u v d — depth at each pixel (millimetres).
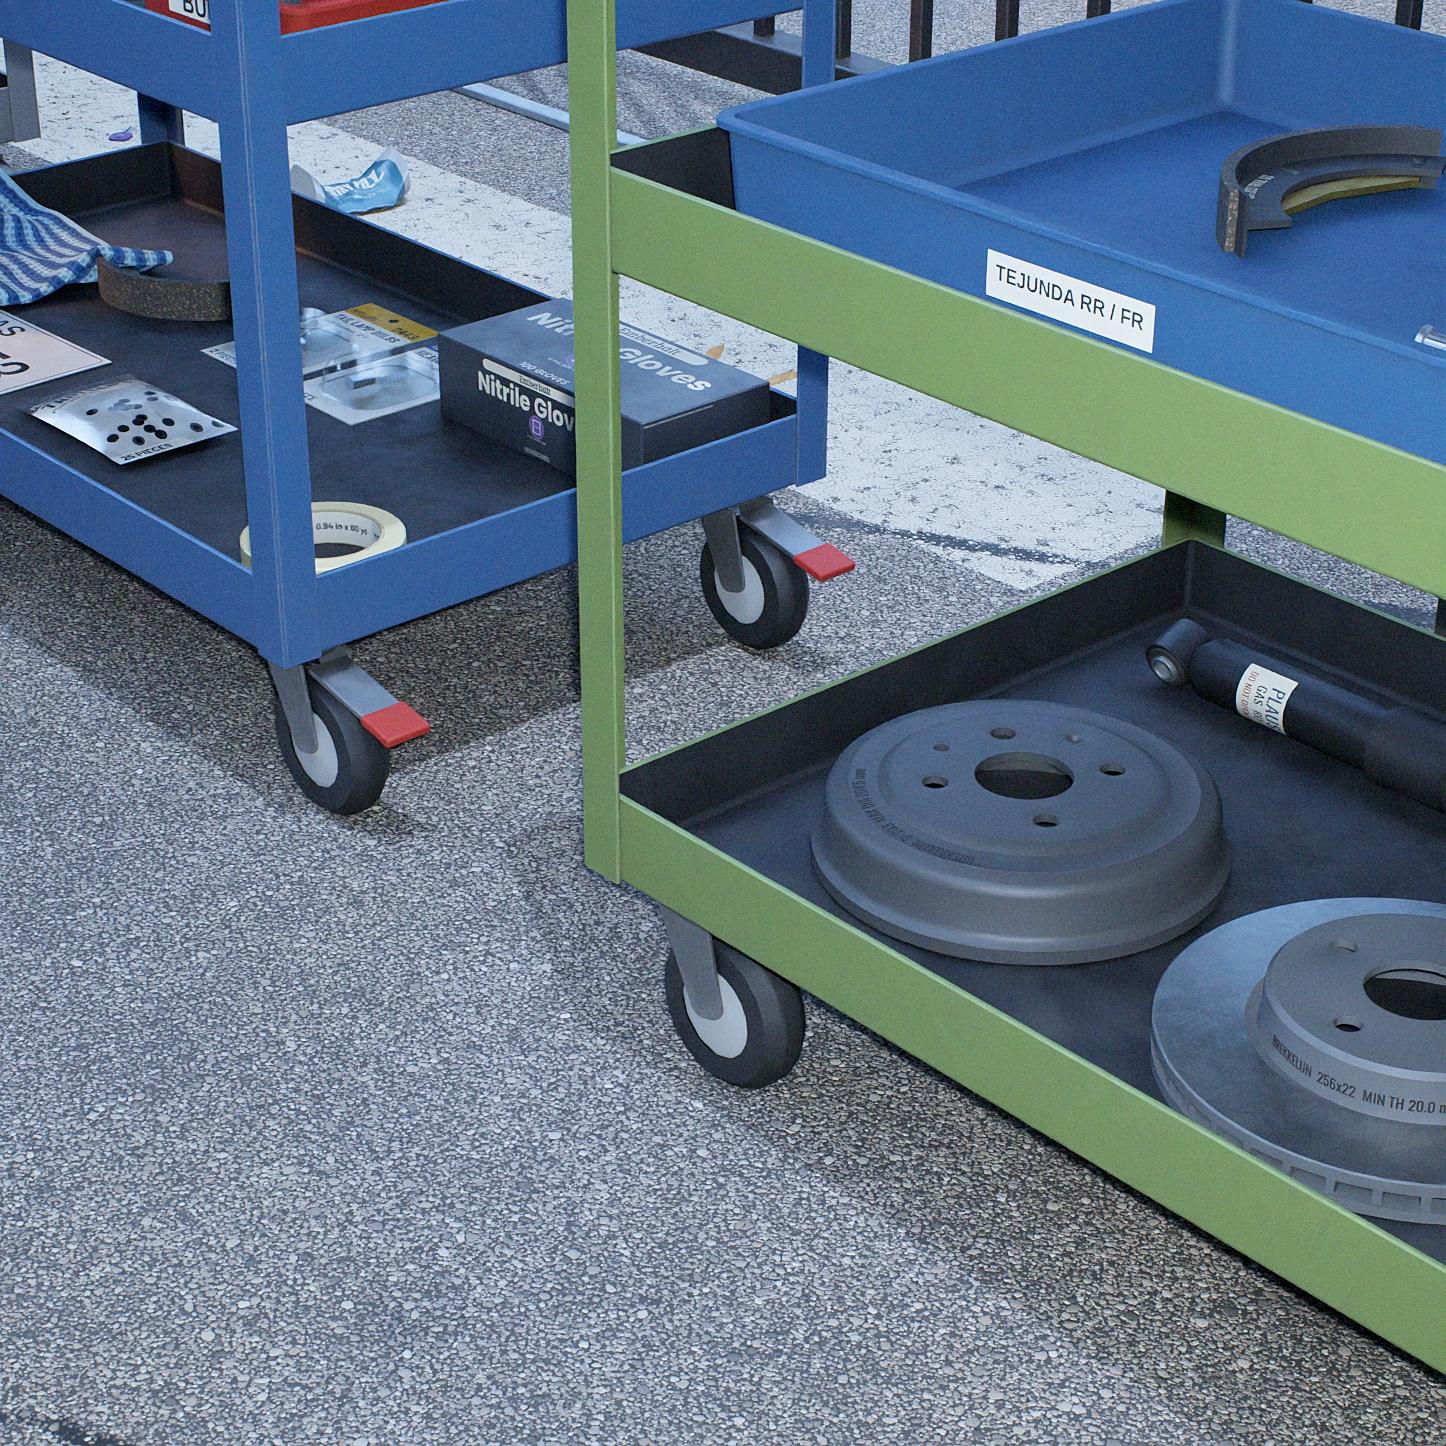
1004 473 2473
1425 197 1570
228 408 2246
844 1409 1450
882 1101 1679
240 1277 1537
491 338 2195
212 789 1993
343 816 1962
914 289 1318
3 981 1784
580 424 1534
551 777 2010
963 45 3651
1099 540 2355
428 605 1935
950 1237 1570
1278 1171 1321
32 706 2098
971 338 1301
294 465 1818
